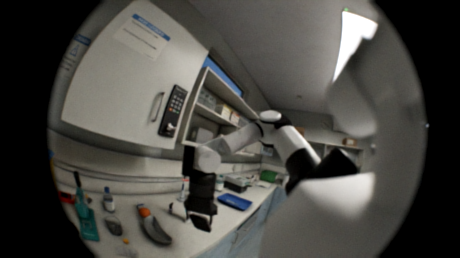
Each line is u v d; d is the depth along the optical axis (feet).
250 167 7.159
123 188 1.519
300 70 4.364
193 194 1.025
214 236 1.503
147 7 0.657
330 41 2.252
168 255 0.735
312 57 3.356
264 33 3.042
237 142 1.238
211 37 3.134
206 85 3.273
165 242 0.909
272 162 8.706
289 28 2.514
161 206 1.865
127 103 1.039
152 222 1.253
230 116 3.984
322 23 1.770
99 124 0.720
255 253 3.249
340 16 1.141
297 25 2.280
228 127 4.084
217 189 3.759
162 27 1.084
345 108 0.206
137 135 1.225
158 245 0.834
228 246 2.030
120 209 1.047
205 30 2.831
